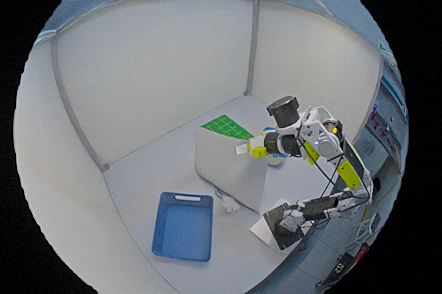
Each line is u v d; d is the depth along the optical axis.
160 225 0.543
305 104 0.964
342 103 0.723
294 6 0.628
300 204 0.469
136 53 0.612
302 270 0.861
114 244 0.310
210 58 0.905
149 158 0.860
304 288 0.625
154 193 0.711
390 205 0.408
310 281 0.684
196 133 0.712
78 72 0.457
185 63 0.819
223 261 0.485
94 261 0.141
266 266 0.446
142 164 0.829
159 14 0.561
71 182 0.289
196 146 0.728
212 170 0.679
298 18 0.682
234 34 0.904
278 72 1.024
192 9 0.640
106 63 0.538
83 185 0.375
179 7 0.594
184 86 0.901
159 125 0.931
